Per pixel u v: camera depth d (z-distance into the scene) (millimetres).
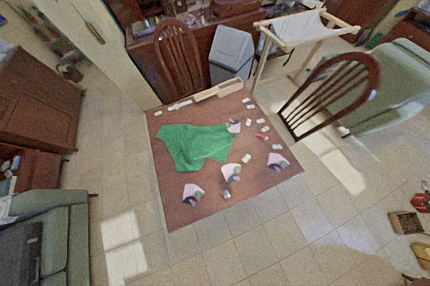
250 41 916
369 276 854
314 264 927
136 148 1482
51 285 667
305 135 793
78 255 879
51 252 740
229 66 1018
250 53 1045
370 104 968
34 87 1244
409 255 871
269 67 1909
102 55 917
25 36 1622
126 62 1030
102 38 804
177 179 579
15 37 1485
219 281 933
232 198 528
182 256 1019
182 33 997
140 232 1114
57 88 1511
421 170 1129
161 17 1061
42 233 775
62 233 826
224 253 1009
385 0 1450
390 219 987
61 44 2129
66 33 728
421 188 1062
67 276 772
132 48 954
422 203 953
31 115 1141
